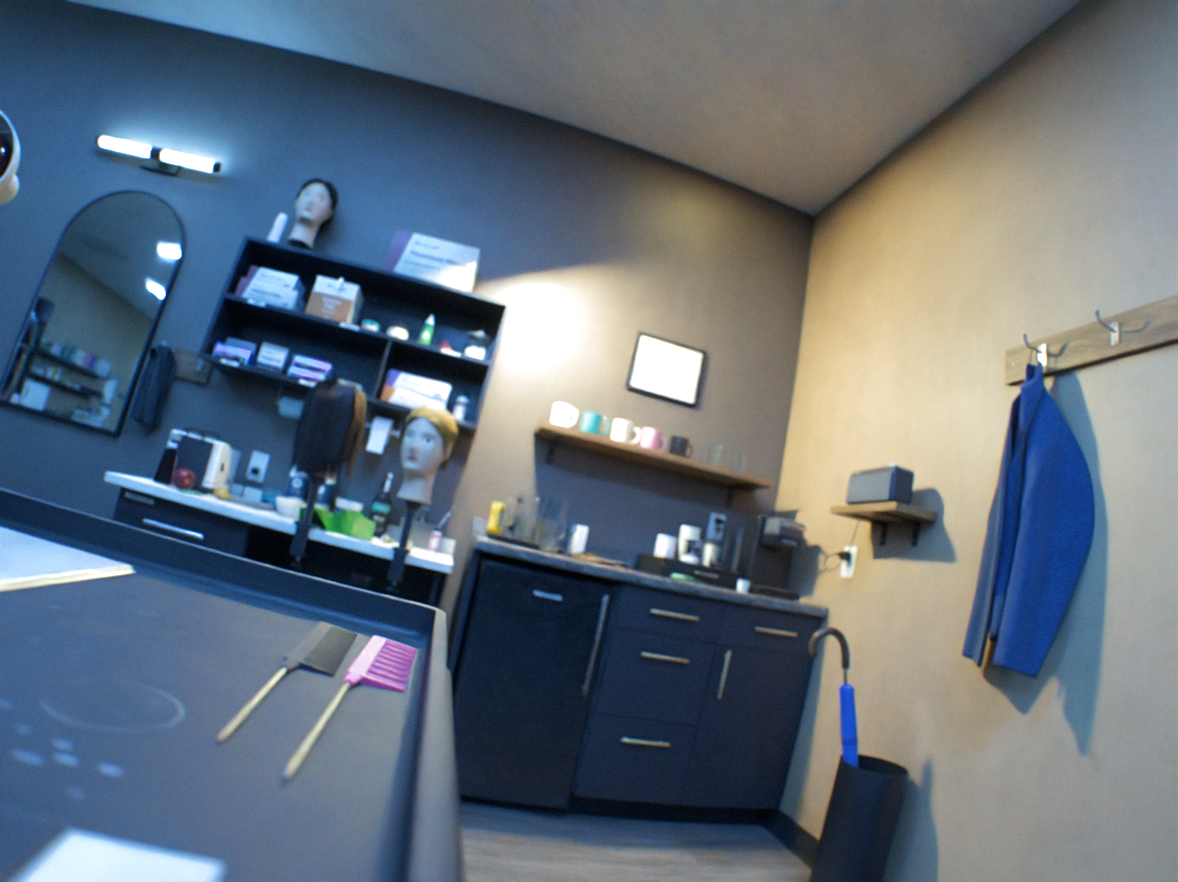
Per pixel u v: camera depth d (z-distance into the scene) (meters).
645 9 1.971
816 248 2.922
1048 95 1.549
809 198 2.882
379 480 2.324
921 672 1.602
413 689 0.285
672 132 2.645
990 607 1.300
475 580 2.044
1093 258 1.332
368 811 0.150
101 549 0.370
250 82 2.373
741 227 2.892
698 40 2.067
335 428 1.719
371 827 0.142
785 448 2.783
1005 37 1.667
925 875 1.329
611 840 1.752
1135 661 1.018
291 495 2.125
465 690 1.820
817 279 2.846
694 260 2.797
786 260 2.933
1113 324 1.226
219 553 0.395
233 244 2.280
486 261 2.546
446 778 0.135
